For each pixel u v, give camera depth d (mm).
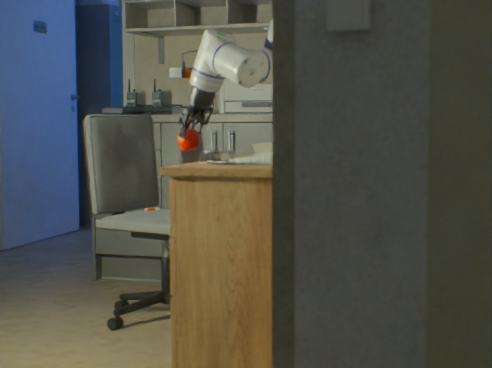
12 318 3400
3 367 2724
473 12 1414
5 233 5168
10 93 5191
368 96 1480
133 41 4565
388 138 1475
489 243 1436
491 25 1406
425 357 1486
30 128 5427
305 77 1512
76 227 6069
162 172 2154
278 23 1517
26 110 5376
